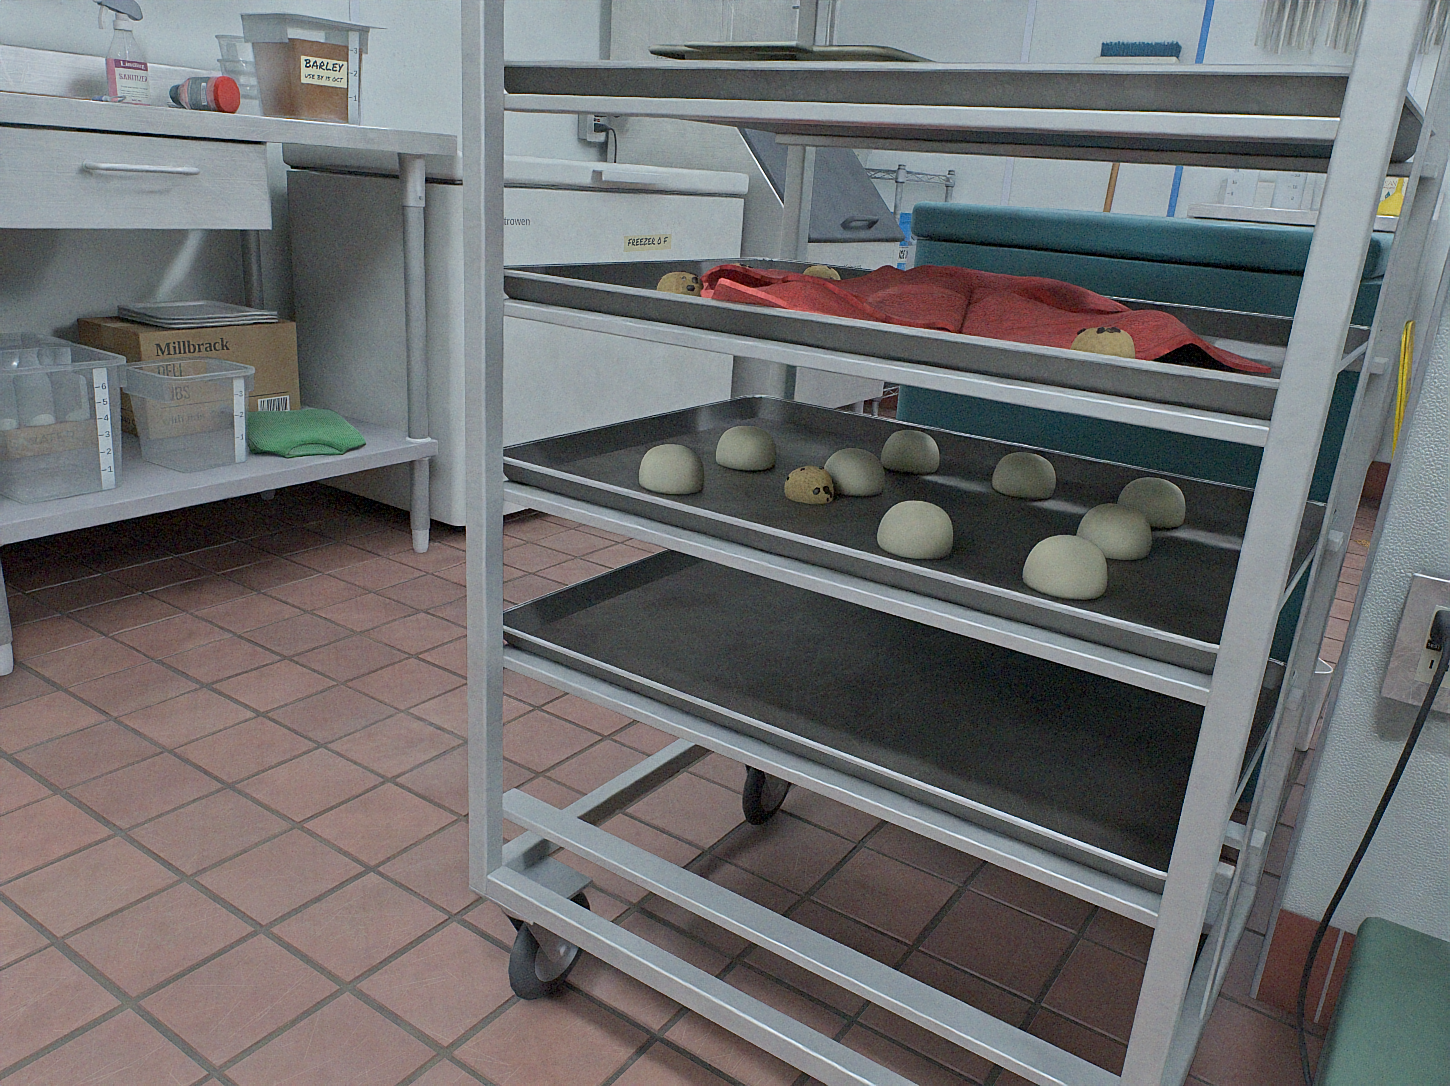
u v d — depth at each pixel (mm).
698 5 3287
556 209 2586
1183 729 996
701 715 950
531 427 2689
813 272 1158
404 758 1653
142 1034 1111
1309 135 586
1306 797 1190
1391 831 1154
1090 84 654
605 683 1008
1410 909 1161
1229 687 650
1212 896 1193
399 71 2934
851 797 856
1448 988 967
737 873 1437
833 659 1090
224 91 2019
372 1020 1150
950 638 1162
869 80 729
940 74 700
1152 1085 739
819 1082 1112
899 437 1145
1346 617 2527
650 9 3383
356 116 2188
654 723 957
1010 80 678
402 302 2502
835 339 792
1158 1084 736
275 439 2253
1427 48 3209
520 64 882
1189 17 3609
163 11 2408
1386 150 549
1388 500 1083
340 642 2026
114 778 1548
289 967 1216
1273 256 1142
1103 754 940
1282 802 1713
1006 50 3957
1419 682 1068
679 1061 1126
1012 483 1075
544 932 1144
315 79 2098
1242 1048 1199
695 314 853
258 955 1231
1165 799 876
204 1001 1160
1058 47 3856
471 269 921
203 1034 1117
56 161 1661
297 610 2152
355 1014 1157
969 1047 847
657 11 3371
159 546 2436
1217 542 982
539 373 2668
